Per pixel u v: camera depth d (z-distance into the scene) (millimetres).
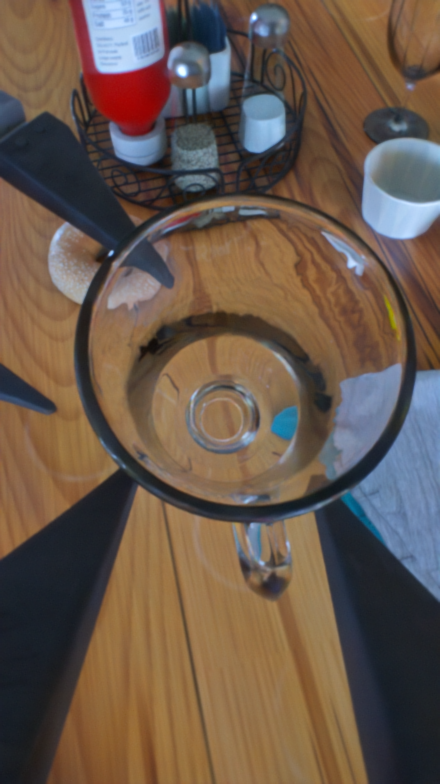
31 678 73
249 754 247
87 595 91
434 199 407
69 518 111
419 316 365
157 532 298
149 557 291
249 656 267
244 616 276
